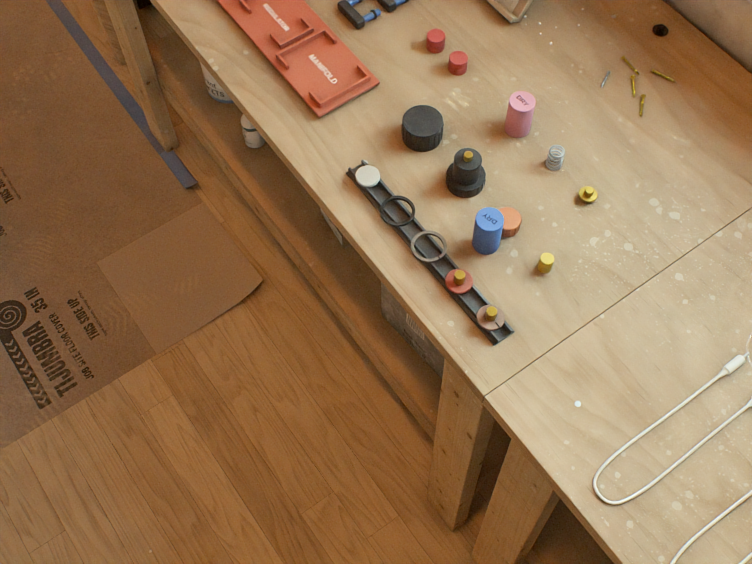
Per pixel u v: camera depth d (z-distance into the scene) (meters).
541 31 1.426
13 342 2.128
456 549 1.890
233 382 2.075
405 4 1.457
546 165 1.299
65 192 2.331
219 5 1.459
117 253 2.241
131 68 2.177
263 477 1.967
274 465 1.980
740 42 1.388
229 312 2.161
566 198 1.275
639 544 1.044
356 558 1.883
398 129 1.336
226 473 1.972
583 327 1.178
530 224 1.254
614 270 1.218
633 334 1.172
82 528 1.918
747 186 1.282
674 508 1.064
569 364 1.153
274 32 1.414
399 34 1.426
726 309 1.189
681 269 1.218
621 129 1.332
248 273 2.201
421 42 1.417
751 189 1.279
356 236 1.247
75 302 2.177
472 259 1.228
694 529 1.052
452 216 1.262
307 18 1.428
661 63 1.392
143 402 2.053
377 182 1.274
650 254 1.230
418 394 1.755
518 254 1.231
